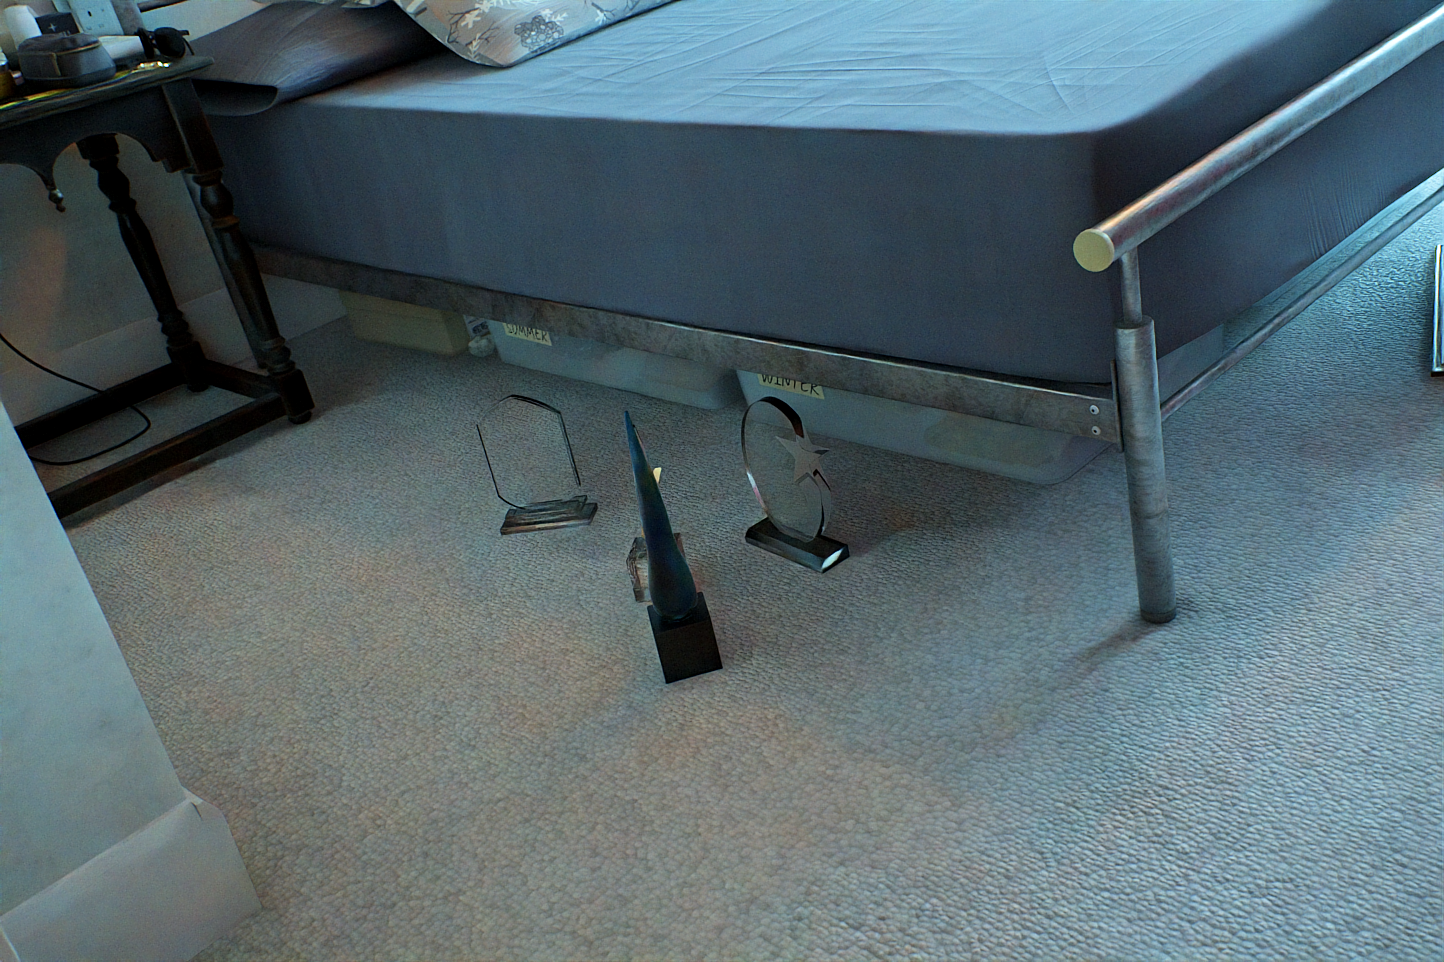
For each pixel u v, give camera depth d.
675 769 1.556
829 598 1.793
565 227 2.087
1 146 2.252
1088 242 1.405
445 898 1.453
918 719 1.550
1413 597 1.582
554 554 2.033
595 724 1.657
